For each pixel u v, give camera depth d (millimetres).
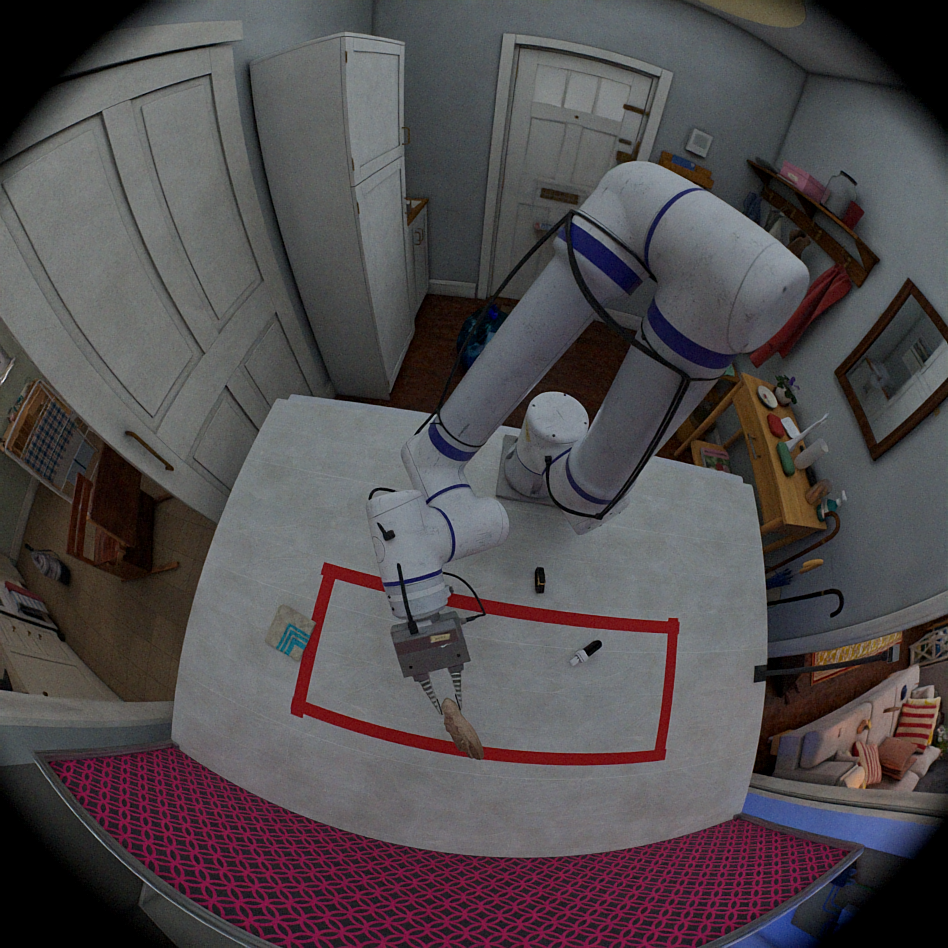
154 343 630
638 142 1302
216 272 785
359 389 1996
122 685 1028
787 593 1180
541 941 185
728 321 261
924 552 446
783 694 1280
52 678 507
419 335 2353
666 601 910
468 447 581
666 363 347
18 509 1117
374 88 693
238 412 1113
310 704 712
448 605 876
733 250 222
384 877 375
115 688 997
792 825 414
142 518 1428
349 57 457
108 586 1289
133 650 1161
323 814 557
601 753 701
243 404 1122
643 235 298
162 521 1558
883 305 612
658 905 231
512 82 1098
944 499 375
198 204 575
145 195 369
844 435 952
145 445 640
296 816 525
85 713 335
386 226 1325
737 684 780
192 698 645
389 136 991
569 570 942
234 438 1108
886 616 557
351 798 598
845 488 930
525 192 1799
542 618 875
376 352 1703
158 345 648
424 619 506
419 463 628
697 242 247
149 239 465
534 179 1705
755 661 813
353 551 920
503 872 460
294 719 685
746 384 1330
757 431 1258
